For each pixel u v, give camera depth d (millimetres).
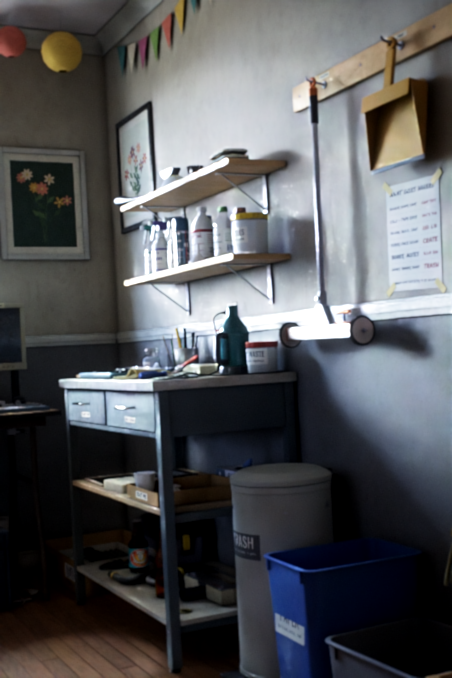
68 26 4193
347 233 2658
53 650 2993
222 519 3466
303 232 2871
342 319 2577
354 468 2676
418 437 2409
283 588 2336
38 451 4197
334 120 2693
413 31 2331
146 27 3921
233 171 2979
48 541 4168
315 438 2858
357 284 2625
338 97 2670
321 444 2829
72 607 3498
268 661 2520
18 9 3959
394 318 2474
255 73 3099
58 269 4268
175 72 3676
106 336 4345
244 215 2897
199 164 3515
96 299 4345
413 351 2412
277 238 3015
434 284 2325
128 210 3666
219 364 2979
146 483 2984
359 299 2619
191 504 2824
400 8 2402
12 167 4180
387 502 2541
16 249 4175
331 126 2708
